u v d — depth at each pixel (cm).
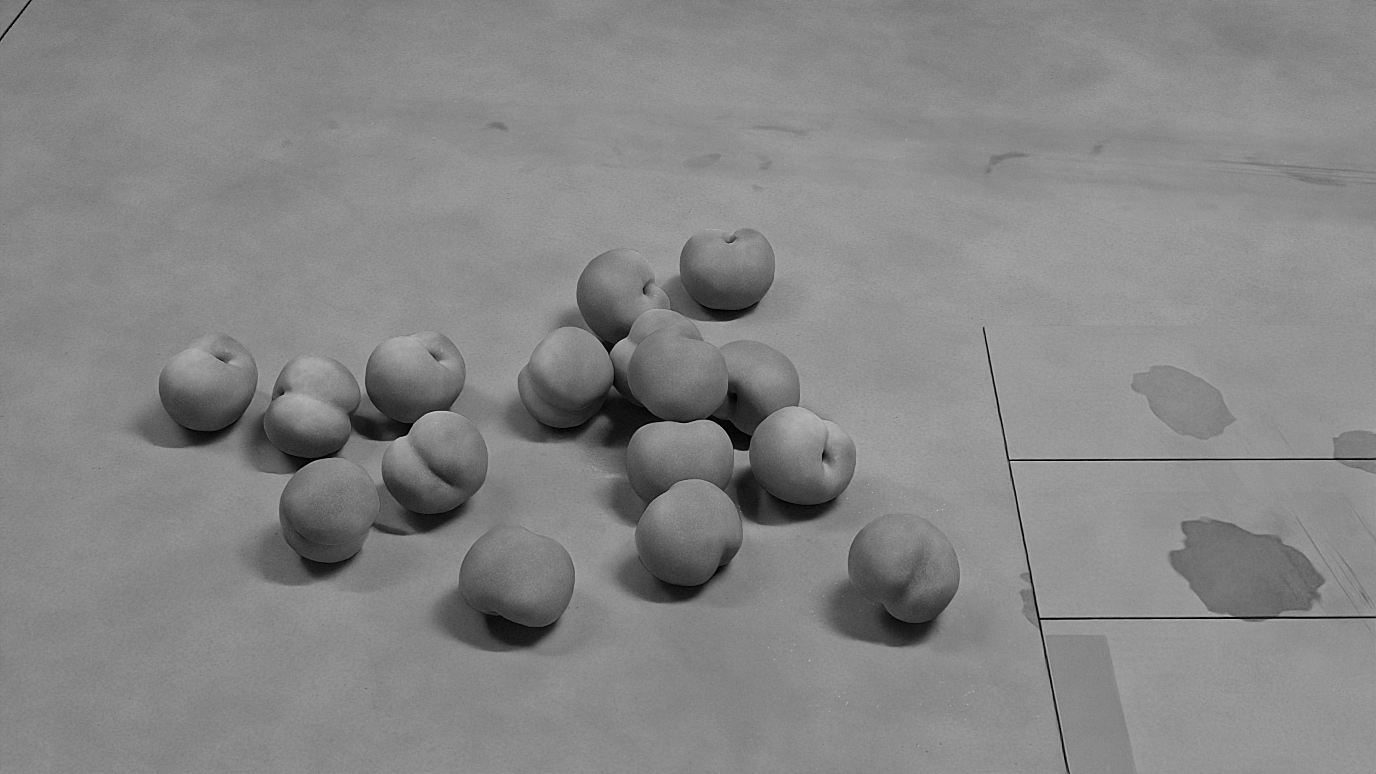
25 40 253.0
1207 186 229.1
